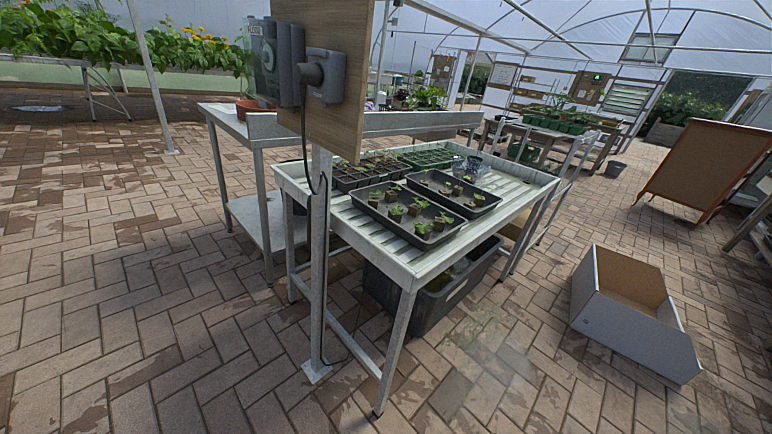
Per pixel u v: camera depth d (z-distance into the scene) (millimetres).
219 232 1824
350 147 521
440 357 1256
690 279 2176
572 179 1984
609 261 1827
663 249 2577
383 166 1160
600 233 2674
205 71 3728
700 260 2484
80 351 1065
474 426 1030
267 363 1126
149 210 1926
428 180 1290
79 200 1909
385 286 1376
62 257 1456
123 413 916
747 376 1429
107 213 1829
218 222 1924
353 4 421
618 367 1356
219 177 1626
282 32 499
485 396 1135
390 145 4431
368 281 1485
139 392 973
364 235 699
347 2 429
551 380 1241
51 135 2803
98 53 3010
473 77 16001
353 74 462
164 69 3355
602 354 1411
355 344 1015
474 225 976
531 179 1528
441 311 1350
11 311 1164
